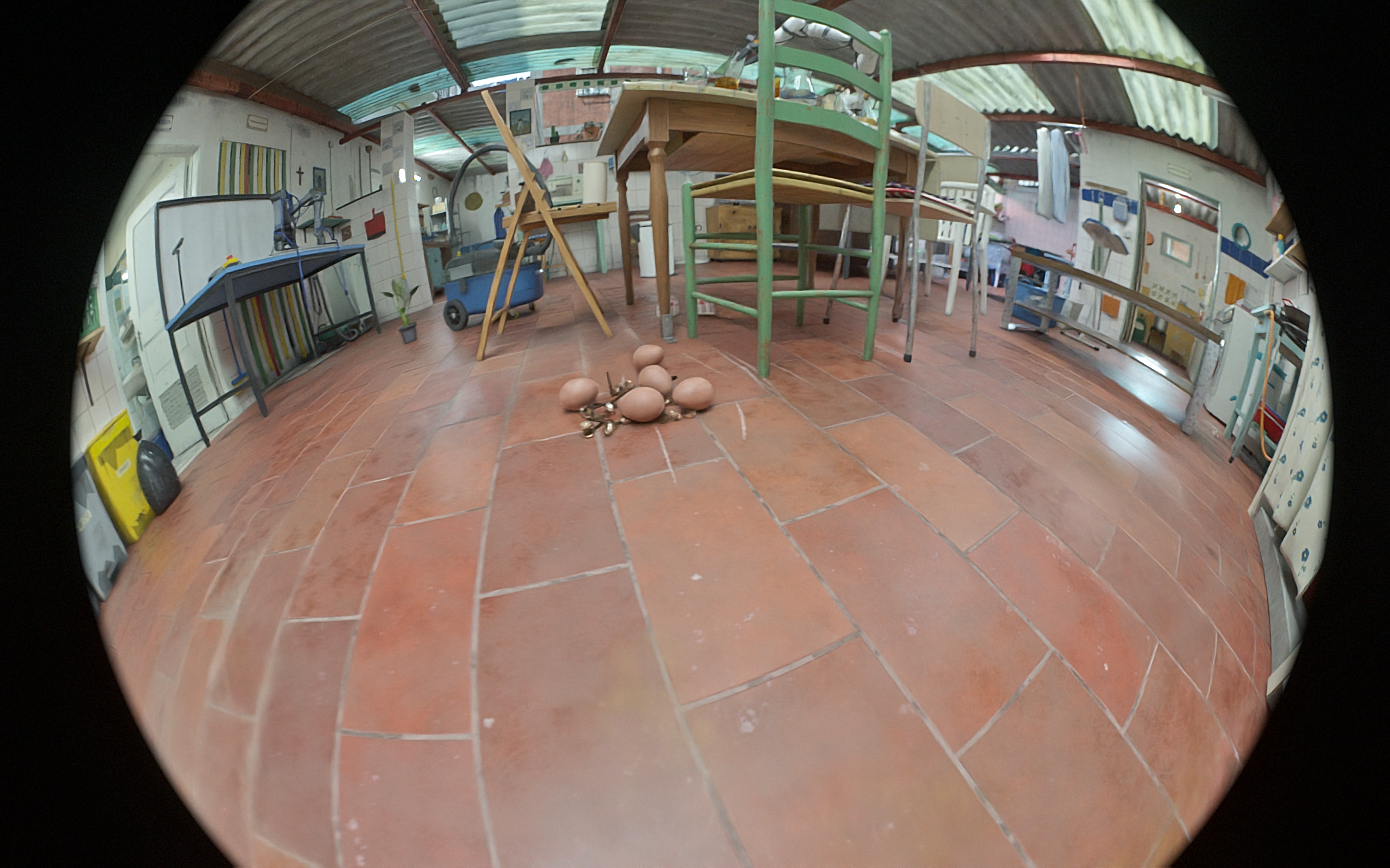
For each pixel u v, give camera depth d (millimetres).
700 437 575
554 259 3330
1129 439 517
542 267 2919
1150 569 224
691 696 243
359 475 494
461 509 432
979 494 423
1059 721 146
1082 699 150
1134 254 1473
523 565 357
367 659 222
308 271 1472
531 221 870
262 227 903
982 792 128
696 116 731
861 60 797
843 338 1054
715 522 415
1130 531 293
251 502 388
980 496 420
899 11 1117
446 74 1719
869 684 237
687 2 1461
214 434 809
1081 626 215
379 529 384
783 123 801
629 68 5412
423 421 670
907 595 308
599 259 3403
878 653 262
